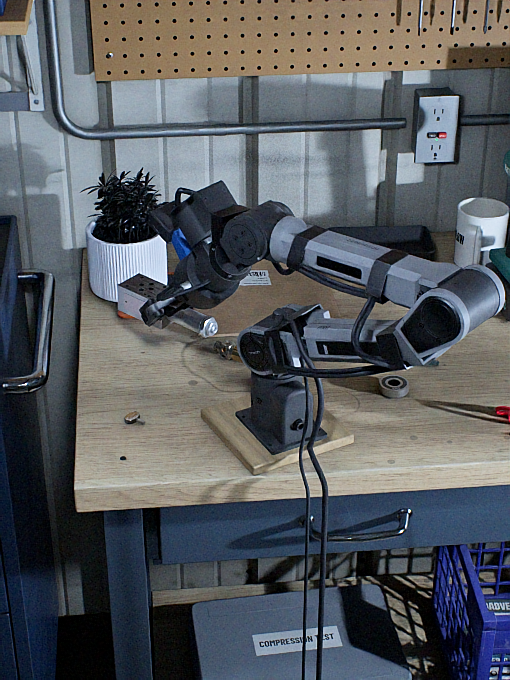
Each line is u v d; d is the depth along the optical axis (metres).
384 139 2.013
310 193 2.028
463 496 1.590
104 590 2.417
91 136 1.916
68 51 1.866
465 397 1.648
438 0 1.859
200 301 1.550
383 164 2.035
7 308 1.773
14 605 1.791
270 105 1.943
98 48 1.843
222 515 1.565
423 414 1.613
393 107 1.984
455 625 2.155
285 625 2.163
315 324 1.452
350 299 1.880
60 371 2.152
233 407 1.603
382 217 2.085
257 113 1.951
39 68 1.865
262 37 1.860
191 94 1.920
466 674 2.075
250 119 1.971
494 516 1.613
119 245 1.806
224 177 1.997
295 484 1.509
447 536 1.622
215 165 1.985
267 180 2.008
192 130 1.930
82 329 1.802
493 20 1.884
